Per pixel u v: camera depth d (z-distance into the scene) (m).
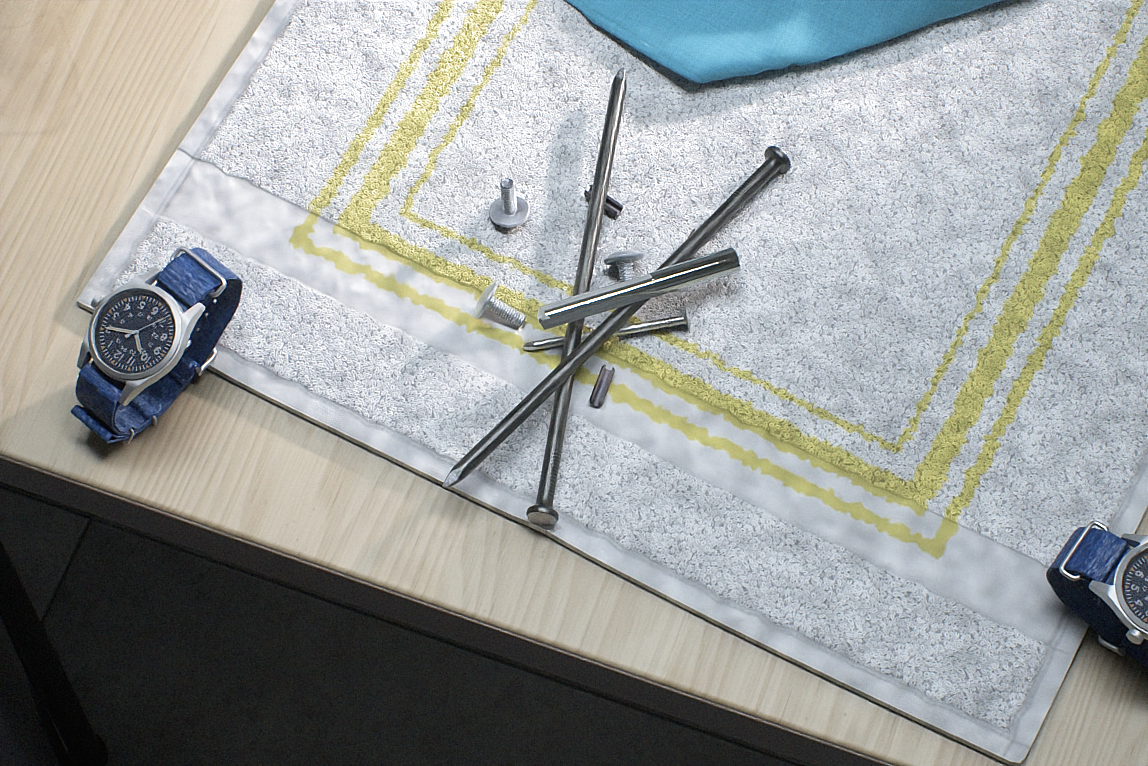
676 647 1.173
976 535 1.188
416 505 1.199
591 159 1.259
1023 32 1.284
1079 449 1.203
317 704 1.945
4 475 1.224
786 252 1.240
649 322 1.220
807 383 1.216
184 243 1.244
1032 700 1.159
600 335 1.208
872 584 1.179
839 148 1.260
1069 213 1.247
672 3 1.285
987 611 1.174
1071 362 1.219
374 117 1.269
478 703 1.945
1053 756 1.154
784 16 1.267
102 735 1.937
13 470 1.215
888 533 1.188
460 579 1.186
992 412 1.210
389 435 1.207
